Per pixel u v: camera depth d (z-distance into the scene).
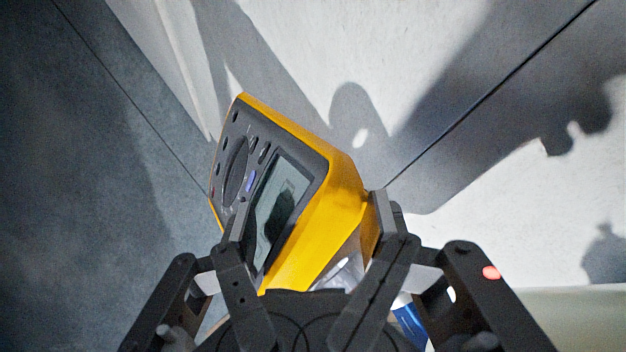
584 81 0.151
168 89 0.987
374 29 0.229
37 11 0.914
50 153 1.067
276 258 0.110
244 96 0.154
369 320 0.057
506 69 0.175
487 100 0.196
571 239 0.212
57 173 1.093
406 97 0.247
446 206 0.295
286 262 0.109
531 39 0.156
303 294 0.075
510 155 0.207
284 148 0.111
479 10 0.166
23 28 0.930
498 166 0.220
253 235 0.117
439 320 0.077
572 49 0.146
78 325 1.339
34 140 1.052
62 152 1.065
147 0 0.574
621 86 0.141
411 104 0.247
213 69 0.571
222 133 0.181
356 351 0.053
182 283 0.086
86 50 0.950
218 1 0.389
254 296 0.070
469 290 0.064
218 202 0.187
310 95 0.360
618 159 0.160
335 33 0.263
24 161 1.079
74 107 1.011
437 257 0.077
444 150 0.251
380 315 0.059
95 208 1.139
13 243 1.197
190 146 1.052
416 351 0.059
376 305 0.061
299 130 0.106
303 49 0.313
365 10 0.224
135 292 1.272
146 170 1.085
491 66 0.180
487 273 0.066
